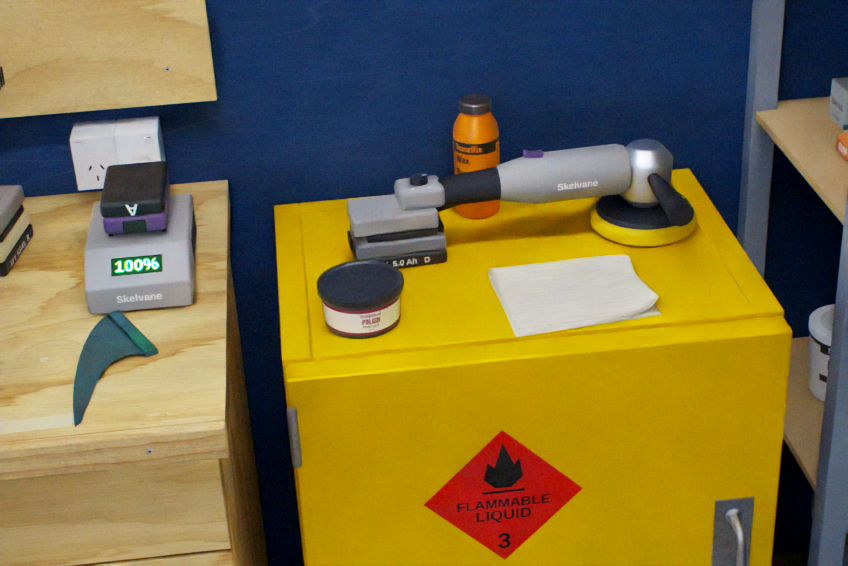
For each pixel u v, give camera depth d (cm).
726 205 215.3
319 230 197.9
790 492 242.7
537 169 185.4
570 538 181.5
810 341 209.8
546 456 175.0
